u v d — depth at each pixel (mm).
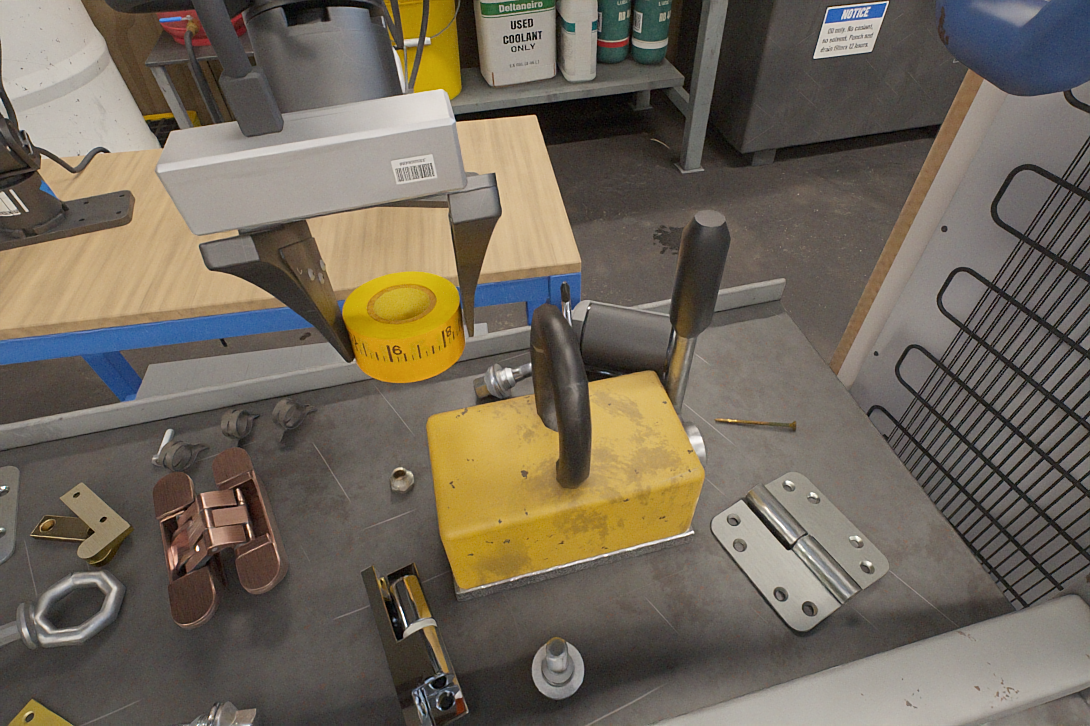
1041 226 537
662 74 1930
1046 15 130
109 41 1805
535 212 724
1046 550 623
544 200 742
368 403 498
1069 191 490
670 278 1572
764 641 366
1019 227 555
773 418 482
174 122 1900
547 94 1840
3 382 1353
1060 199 516
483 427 374
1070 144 498
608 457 357
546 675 326
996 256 584
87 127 1488
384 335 312
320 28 230
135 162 820
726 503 430
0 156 614
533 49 1822
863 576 387
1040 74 134
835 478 443
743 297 562
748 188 1866
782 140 1886
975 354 635
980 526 693
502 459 357
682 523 388
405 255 669
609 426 373
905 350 697
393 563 403
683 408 490
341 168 187
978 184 580
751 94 1762
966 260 614
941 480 727
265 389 492
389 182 194
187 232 705
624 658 360
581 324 414
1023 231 553
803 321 1454
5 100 657
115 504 436
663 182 1897
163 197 758
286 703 346
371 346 315
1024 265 561
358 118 188
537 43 1814
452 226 261
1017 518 628
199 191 181
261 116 178
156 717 342
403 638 342
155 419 485
